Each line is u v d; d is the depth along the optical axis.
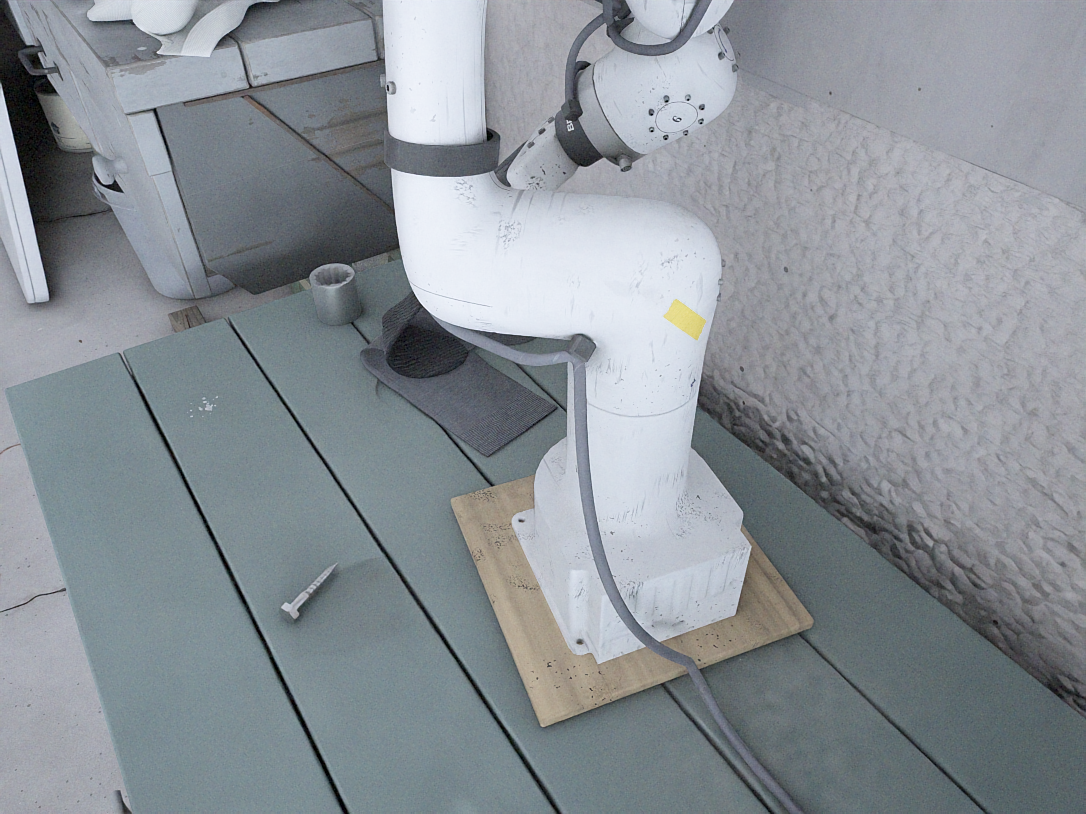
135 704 0.549
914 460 0.682
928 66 0.544
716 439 0.729
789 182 0.680
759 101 0.676
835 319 0.691
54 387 0.788
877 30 0.565
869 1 0.562
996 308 0.572
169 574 0.626
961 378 0.615
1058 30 0.475
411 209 0.427
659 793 0.503
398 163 0.417
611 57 0.607
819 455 0.774
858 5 0.569
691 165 0.771
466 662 0.569
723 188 0.746
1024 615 0.651
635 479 0.512
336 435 0.736
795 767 0.514
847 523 0.781
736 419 0.857
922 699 0.547
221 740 0.530
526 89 0.951
